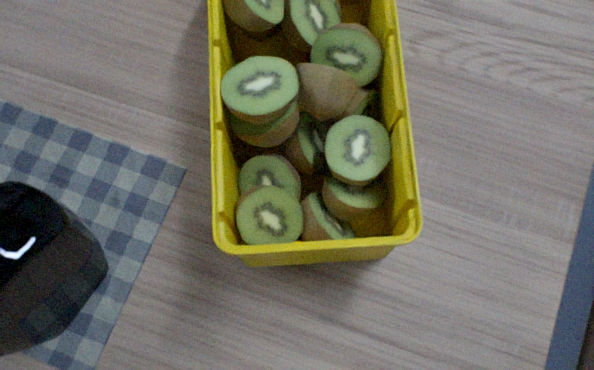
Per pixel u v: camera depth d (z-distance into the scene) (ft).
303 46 1.595
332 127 1.492
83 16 1.880
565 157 1.727
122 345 1.597
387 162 1.454
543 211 1.683
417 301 1.618
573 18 1.853
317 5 1.598
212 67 1.382
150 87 1.808
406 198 1.317
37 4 1.895
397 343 1.588
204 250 1.666
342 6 1.850
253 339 1.597
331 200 1.495
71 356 1.589
